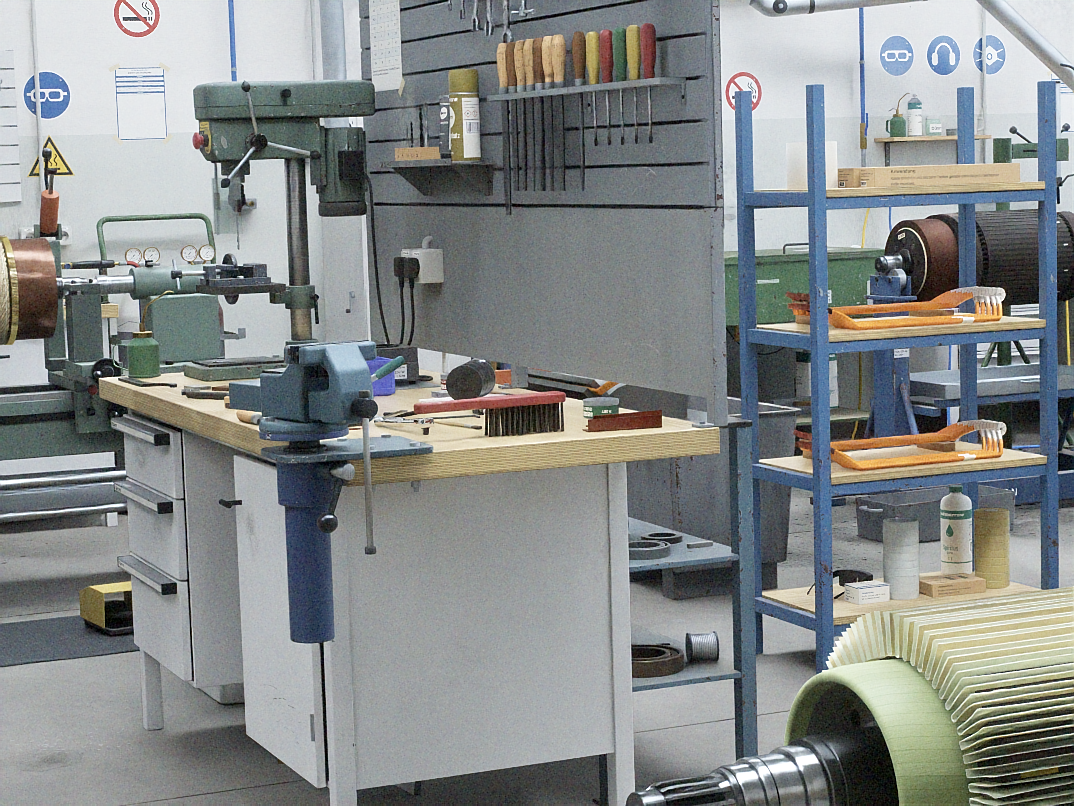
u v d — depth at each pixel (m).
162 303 7.294
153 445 5.074
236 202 5.215
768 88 10.297
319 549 3.756
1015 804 2.486
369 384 3.642
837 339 5.651
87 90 9.054
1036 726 2.523
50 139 9.010
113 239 9.147
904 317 6.136
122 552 8.016
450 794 4.791
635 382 4.285
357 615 4.087
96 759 5.168
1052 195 5.874
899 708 2.517
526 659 4.230
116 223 9.147
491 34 4.723
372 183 5.557
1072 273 8.479
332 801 4.117
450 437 3.977
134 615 5.363
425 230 5.245
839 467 5.845
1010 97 10.831
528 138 4.667
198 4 9.206
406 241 5.365
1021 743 2.485
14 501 6.990
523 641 4.225
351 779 4.105
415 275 5.148
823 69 10.405
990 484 8.216
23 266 7.035
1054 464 5.948
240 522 4.466
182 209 9.251
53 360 7.373
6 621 6.822
